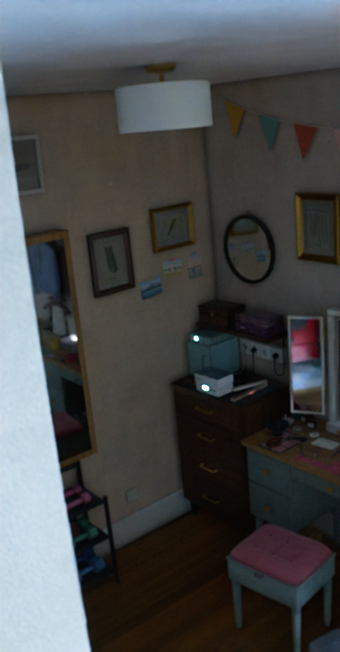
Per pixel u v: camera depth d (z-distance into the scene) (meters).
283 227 3.671
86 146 3.473
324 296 3.568
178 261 3.998
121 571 3.824
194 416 4.001
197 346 4.035
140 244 3.800
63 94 3.337
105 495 3.576
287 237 3.667
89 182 3.521
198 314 4.172
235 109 3.706
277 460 3.463
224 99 3.770
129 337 3.858
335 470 3.220
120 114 2.295
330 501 3.697
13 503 0.865
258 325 3.792
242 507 3.853
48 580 0.921
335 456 3.358
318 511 3.639
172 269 3.978
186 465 4.190
